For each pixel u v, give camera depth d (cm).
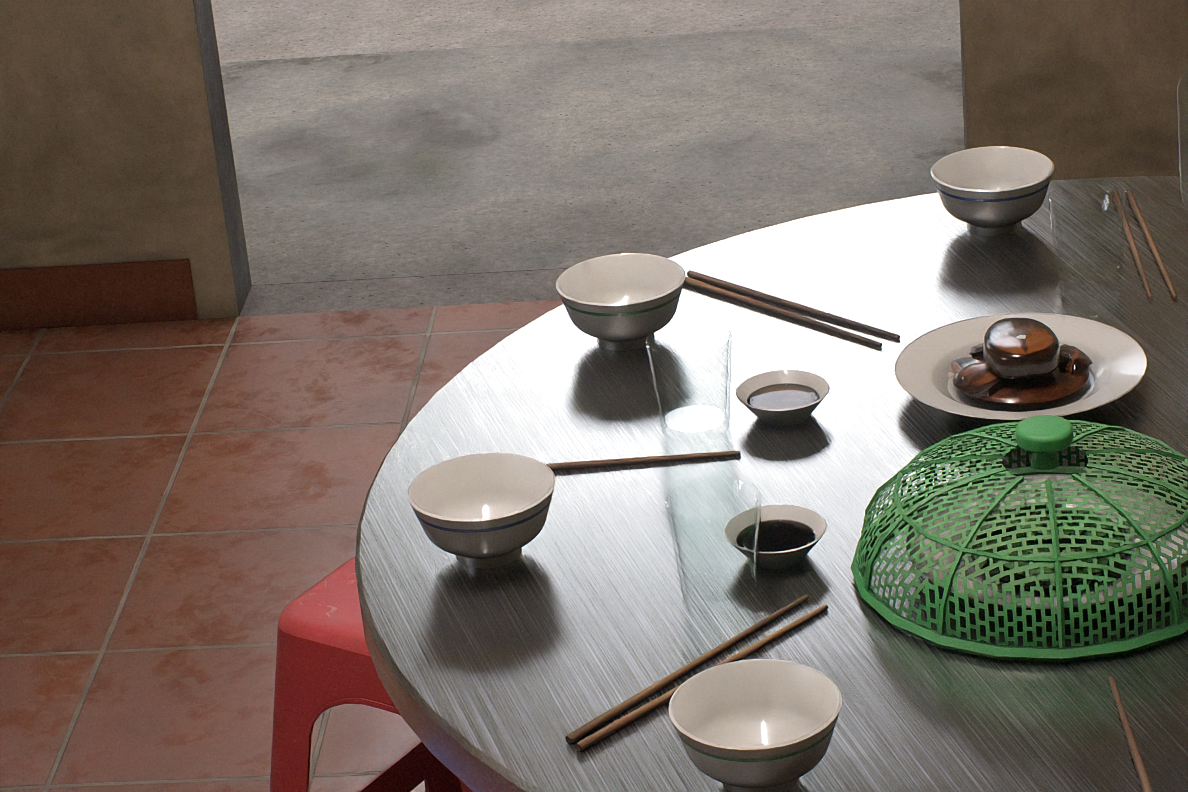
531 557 226.0
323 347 448.8
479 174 507.9
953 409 238.0
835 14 568.0
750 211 483.0
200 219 455.5
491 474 229.8
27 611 382.5
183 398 436.7
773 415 240.8
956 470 232.9
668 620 215.7
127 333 459.7
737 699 198.8
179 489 410.1
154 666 367.2
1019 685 203.8
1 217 457.3
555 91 542.1
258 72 565.4
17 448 426.1
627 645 213.0
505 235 482.5
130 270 459.2
